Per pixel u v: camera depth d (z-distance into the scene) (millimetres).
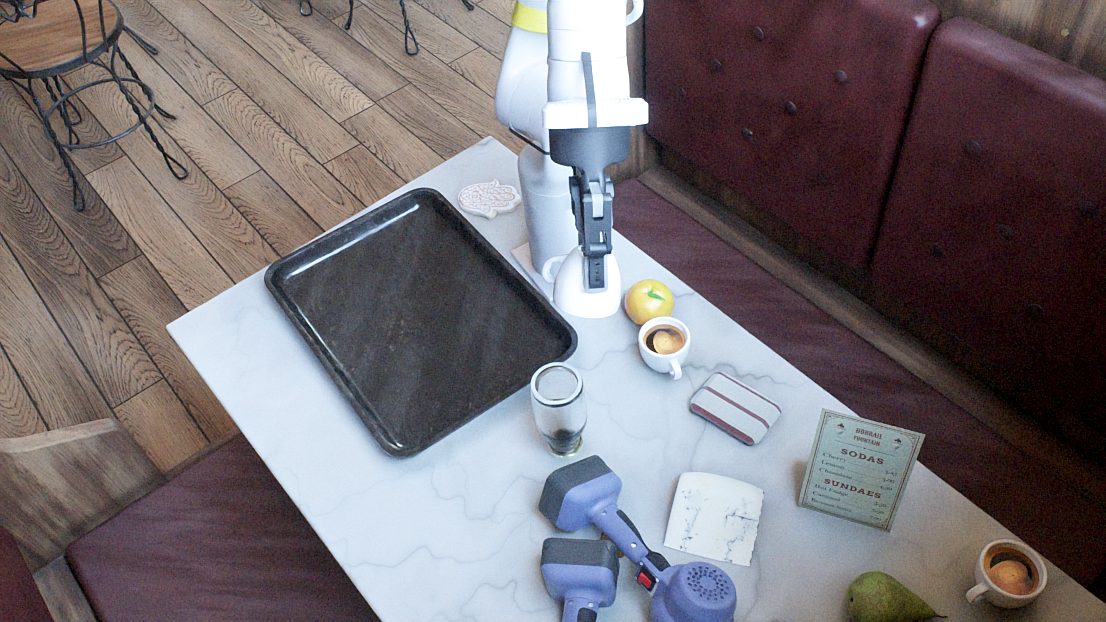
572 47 806
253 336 1331
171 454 2101
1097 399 1293
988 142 1198
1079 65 1110
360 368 1276
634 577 1008
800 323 1612
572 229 1266
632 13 830
